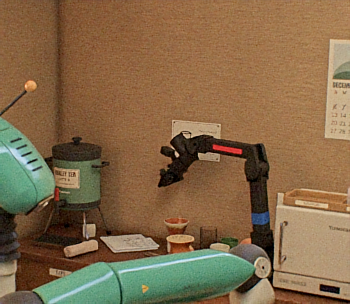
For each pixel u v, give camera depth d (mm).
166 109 3384
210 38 3248
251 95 3206
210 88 3280
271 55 3145
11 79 3302
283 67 3131
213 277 1274
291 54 3109
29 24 3373
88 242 3248
